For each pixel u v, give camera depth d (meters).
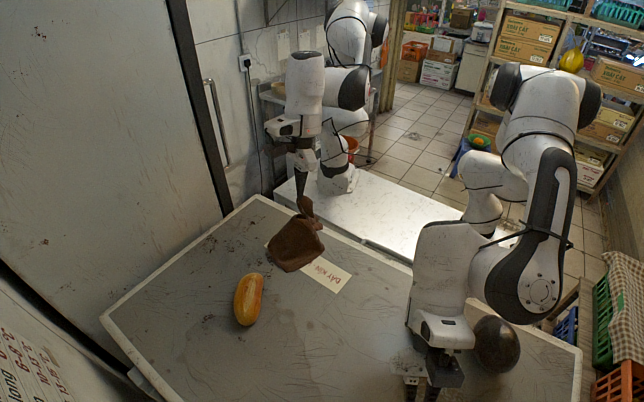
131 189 0.699
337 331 0.655
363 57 0.699
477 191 0.841
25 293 0.596
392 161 2.732
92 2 0.469
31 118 0.462
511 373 0.571
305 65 0.587
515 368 0.579
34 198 0.513
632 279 0.980
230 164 0.988
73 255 0.623
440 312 0.417
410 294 0.460
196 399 0.536
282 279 0.761
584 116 0.484
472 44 3.649
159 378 0.561
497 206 0.872
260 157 2.036
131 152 0.664
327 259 0.812
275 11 1.613
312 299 0.718
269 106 1.908
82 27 0.474
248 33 1.527
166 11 0.595
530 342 0.621
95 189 0.620
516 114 0.463
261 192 2.147
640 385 0.758
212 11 1.296
